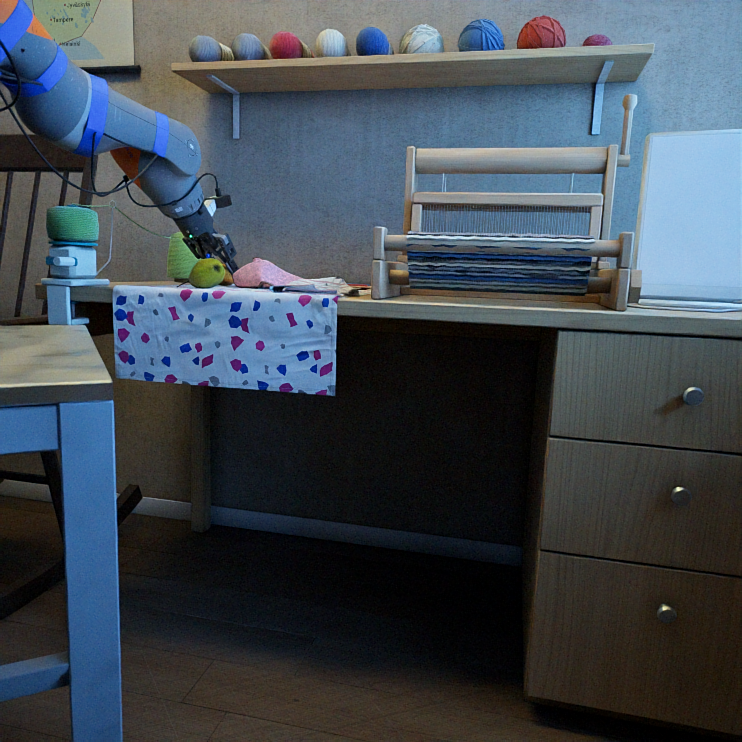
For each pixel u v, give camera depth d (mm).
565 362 1008
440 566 1702
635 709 1067
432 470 1739
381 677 1231
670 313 996
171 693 1164
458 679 1234
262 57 1537
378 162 1647
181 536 1827
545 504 1050
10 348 635
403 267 1282
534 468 1387
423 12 1567
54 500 1556
